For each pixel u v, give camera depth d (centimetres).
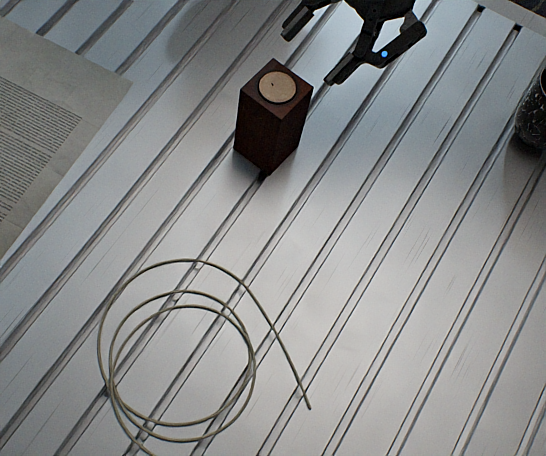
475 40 98.2
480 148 91.0
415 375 78.0
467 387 78.0
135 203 83.3
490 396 77.8
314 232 84.0
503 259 84.8
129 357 77.1
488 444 75.7
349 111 91.5
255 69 92.8
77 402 73.5
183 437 73.0
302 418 74.9
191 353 76.6
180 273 80.3
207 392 75.1
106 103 88.5
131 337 76.7
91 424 72.7
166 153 87.8
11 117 86.4
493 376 80.0
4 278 78.2
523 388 78.6
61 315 77.0
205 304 79.0
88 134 86.5
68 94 88.5
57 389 73.8
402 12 73.3
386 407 76.2
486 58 97.1
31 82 88.7
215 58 93.0
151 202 83.6
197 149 87.1
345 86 93.1
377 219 85.5
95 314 77.9
